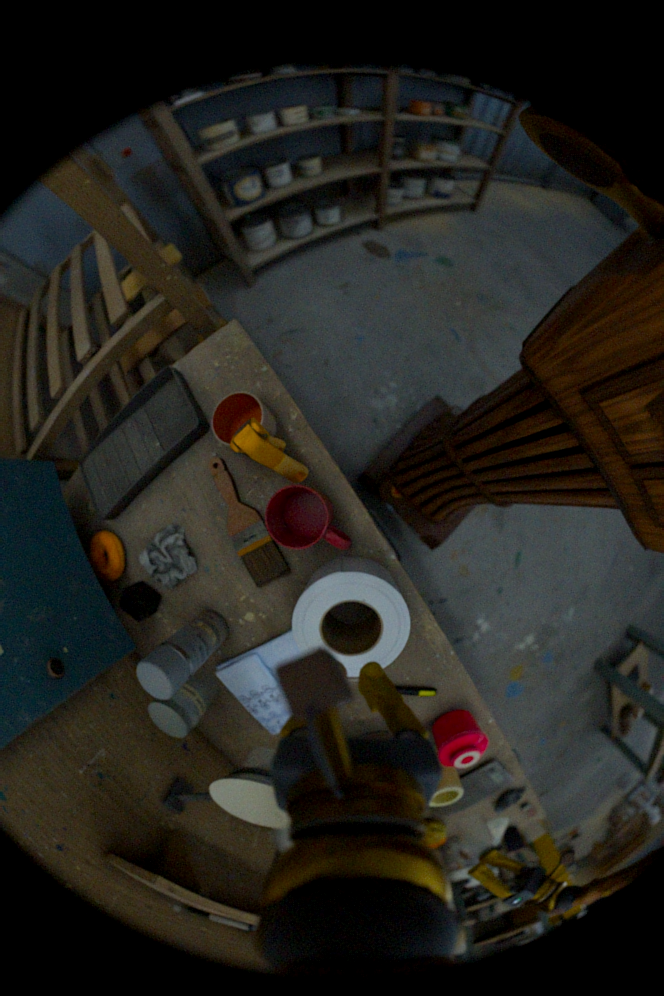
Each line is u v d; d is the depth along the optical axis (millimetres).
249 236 973
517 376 403
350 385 1306
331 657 101
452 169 831
